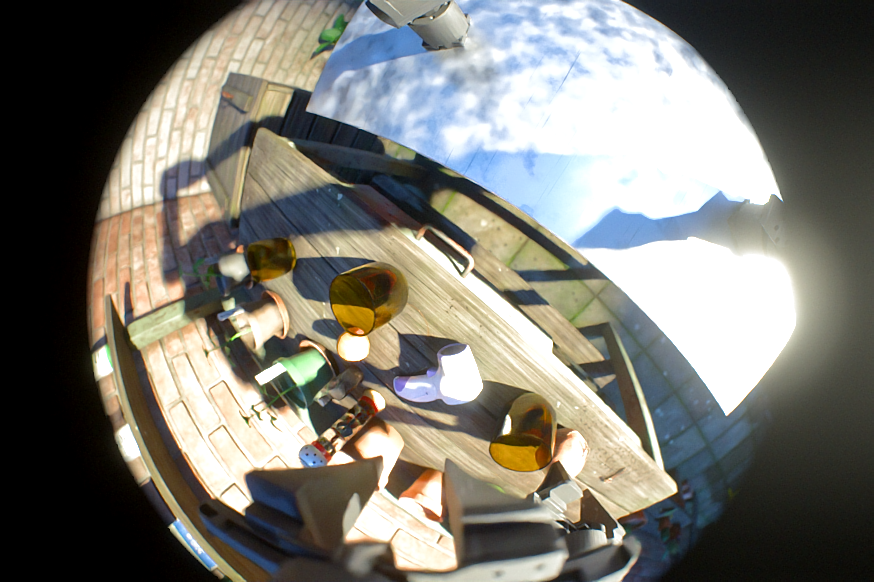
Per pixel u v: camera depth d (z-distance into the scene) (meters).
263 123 0.494
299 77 0.794
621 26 0.090
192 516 0.129
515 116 0.194
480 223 1.057
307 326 0.476
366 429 0.436
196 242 0.639
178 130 0.447
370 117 0.257
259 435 0.428
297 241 0.403
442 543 0.443
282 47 0.563
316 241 0.378
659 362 0.850
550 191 0.208
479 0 0.138
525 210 0.226
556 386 0.276
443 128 0.229
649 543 0.574
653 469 0.236
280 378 0.437
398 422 0.445
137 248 0.399
